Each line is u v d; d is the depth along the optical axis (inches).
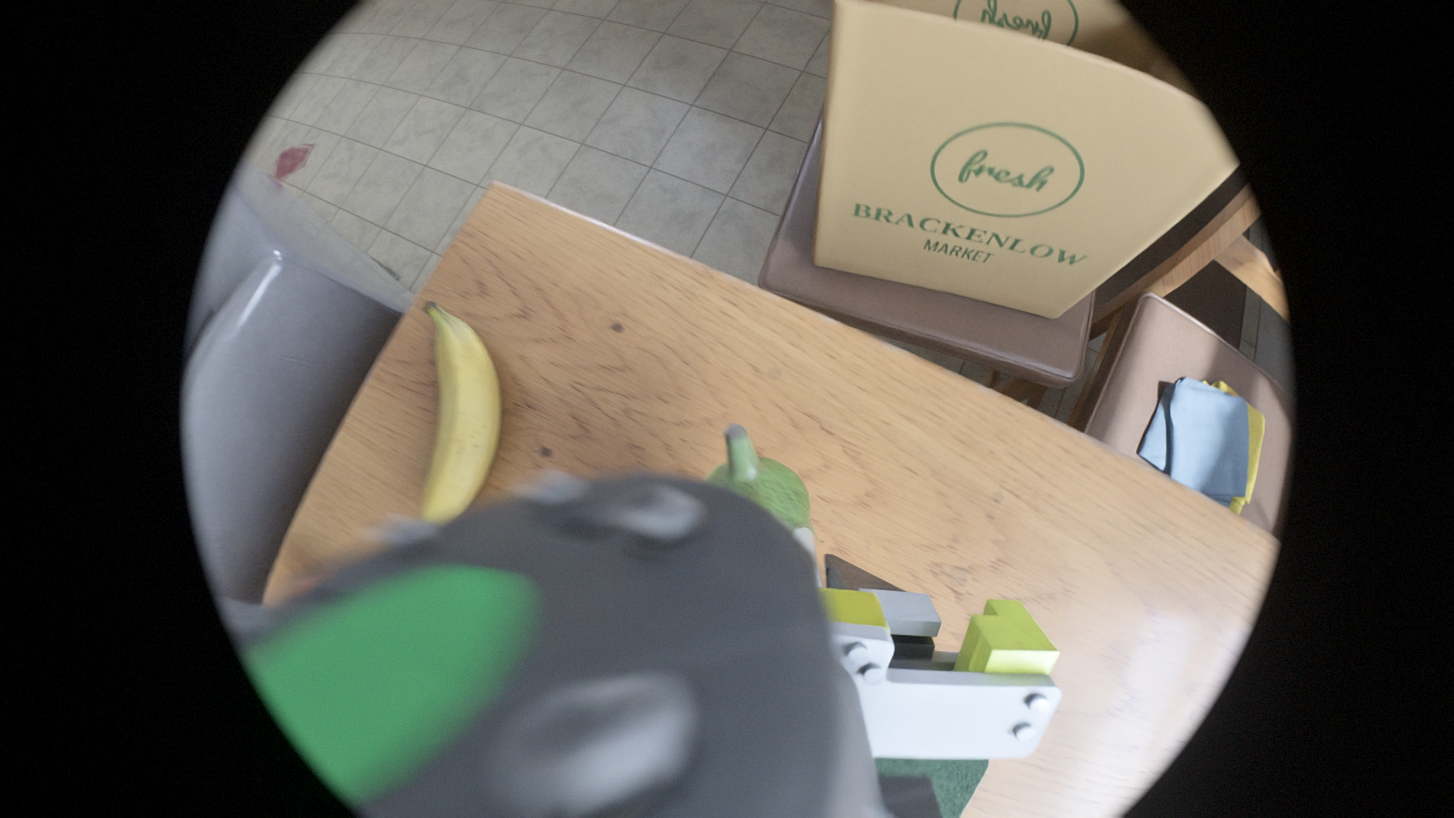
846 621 4.76
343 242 29.50
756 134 48.84
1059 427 11.55
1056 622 10.58
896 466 11.73
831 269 25.07
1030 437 11.55
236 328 16.52
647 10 54.68
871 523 11.50
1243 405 19.88
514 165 51.20
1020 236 18.23
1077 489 11.17
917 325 23.92
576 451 12.60
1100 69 10.63
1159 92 10.38
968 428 11.75
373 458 13.17
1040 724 4.79
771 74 50.46
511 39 56.14
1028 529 11.10
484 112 53.60
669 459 12.32
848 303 24.50
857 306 24.42
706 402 12.54
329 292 19.42
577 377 13.05
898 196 18.24
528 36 55.89
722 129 49.39
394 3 62.47
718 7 53.63
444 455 11.48
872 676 4.56
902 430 11.90
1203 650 9.94
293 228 20.92
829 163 17.51
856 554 11.39
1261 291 18.77
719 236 46.65
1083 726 9.98
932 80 12.89
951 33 11.30
